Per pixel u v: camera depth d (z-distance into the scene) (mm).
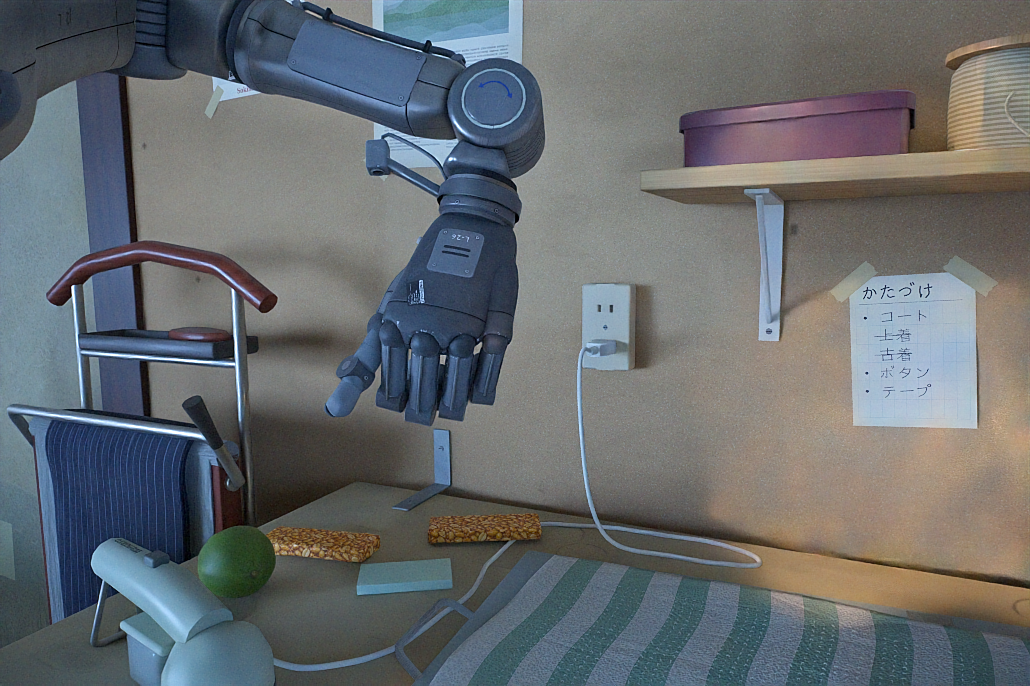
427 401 495
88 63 440
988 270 633
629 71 751
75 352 1229
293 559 691
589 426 816
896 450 681
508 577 636
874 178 502
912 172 491
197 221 1051
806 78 678
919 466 674
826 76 671
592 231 788
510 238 523
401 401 504
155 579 475
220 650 436
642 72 745
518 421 855
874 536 698
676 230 748
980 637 522
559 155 795
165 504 821
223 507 815
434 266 493
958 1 620
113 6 463
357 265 933
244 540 601
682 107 731
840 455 703
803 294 701
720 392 747
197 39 544
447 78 532
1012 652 502
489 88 514
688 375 760
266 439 1040
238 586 588
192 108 1029
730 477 753
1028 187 577
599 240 786
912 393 668
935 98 635
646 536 739
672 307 759
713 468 760
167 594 465
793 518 730
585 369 810
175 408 1118
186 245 1066
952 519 667
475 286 489
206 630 451
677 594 594
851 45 659
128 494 847
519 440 858
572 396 821
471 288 487
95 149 1113
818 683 471
